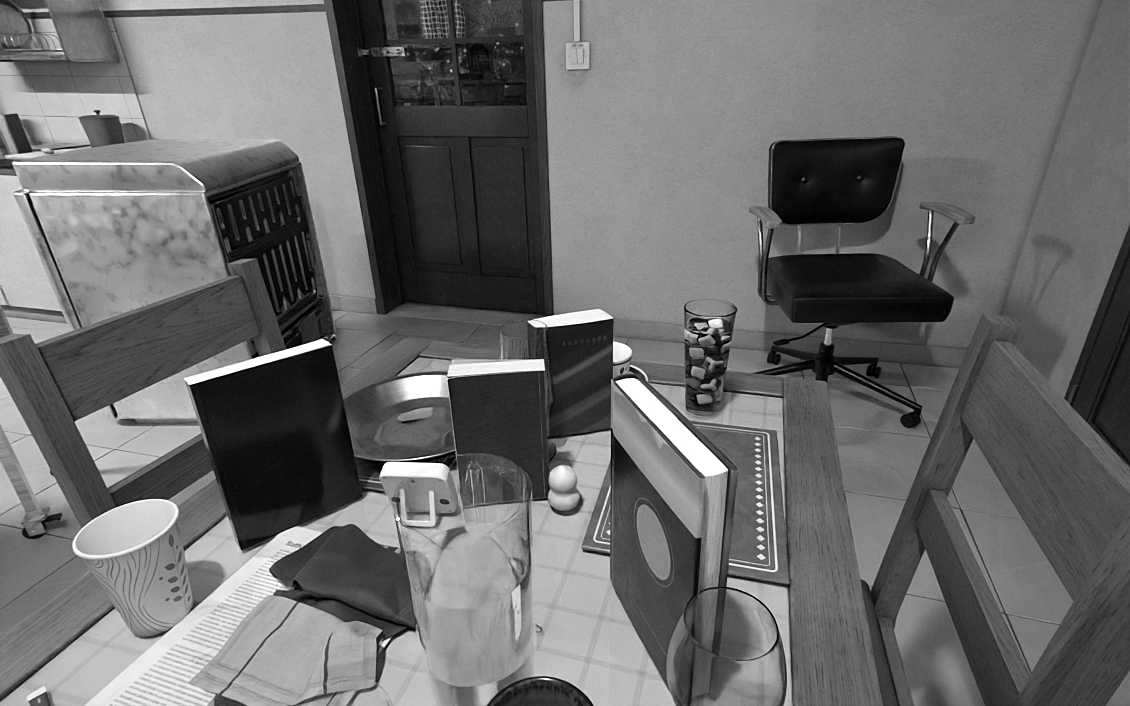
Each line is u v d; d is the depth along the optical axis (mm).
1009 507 1902
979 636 700
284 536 733
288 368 681
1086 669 532
